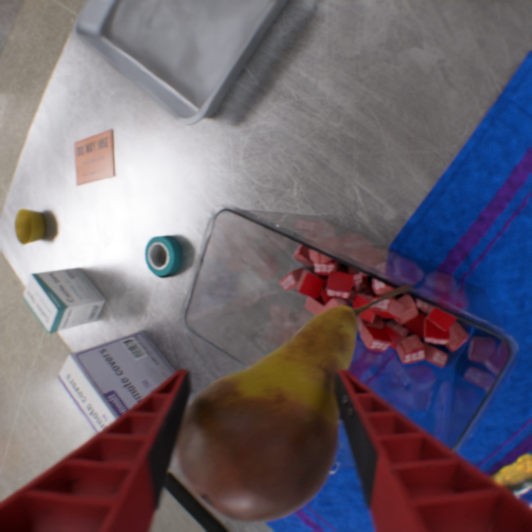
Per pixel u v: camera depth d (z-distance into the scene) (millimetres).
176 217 529
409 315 375
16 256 719
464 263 374
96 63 578
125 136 559
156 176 538
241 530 535
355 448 130
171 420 134
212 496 144
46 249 669
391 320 396
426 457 112
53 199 648
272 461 143
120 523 80
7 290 2310
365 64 401
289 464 144
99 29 564
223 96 470
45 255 672
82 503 82
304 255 417
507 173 347
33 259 691
